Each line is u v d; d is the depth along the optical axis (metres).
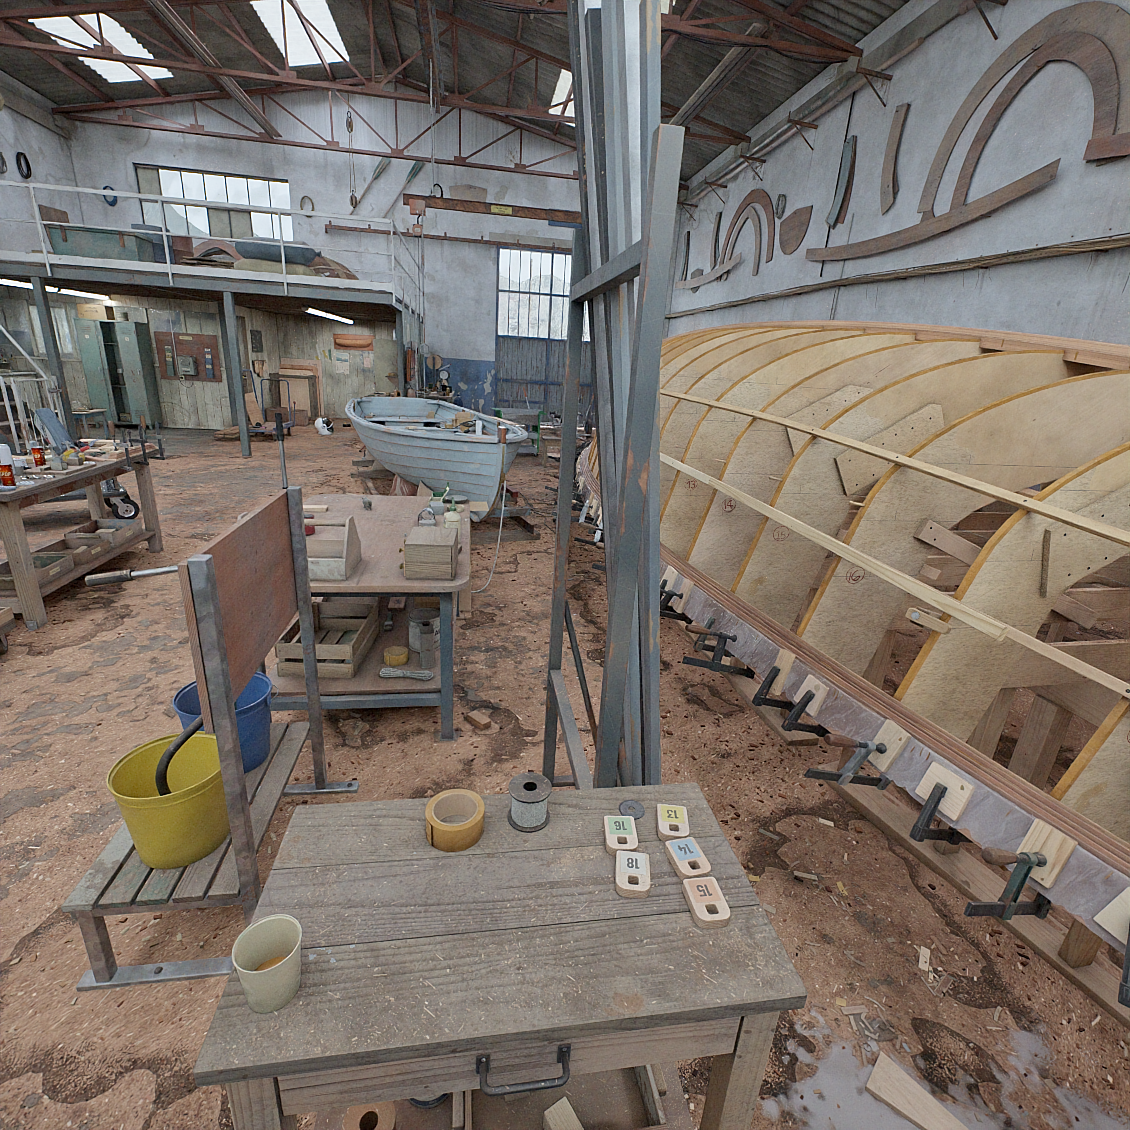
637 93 1.112
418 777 2.313
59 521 5.129
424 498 3.543
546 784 1.086
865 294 7.357
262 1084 0.734
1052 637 3.599
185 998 1.480
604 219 1.417
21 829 1.963
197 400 10.664
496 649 3.385
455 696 2.886
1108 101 4.520
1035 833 1.273
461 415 7.121
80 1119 1.251
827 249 7.978
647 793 1.182
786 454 2.755
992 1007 1.600
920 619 1.633
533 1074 0.813
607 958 0.848
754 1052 0.871
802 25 7.241
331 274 9.685
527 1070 0.808
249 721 1.797
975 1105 1.379
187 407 10.676
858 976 1.660
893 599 2.108
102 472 3.830
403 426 6.884
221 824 1.566
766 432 2.697
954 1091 1.403
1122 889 1.151
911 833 1.458
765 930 0.907
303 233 12.837
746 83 9.109
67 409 7.981
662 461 3.526
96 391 10.002
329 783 2.218
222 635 1.263
